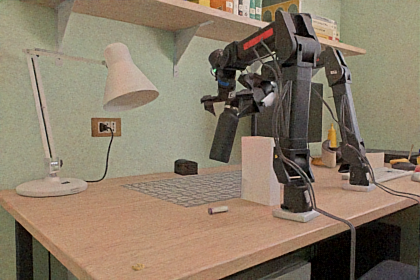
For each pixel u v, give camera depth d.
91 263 0.553
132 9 1.215
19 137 1.162
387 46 2.147
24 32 1.155
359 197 1.034
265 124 1.642
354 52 1.966
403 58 2.080
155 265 0.547
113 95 0.858
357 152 1.119
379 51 2.184
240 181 1.279
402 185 1.228
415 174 1.315
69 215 0.822
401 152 1.923
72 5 1.107
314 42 0.797
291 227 0.743
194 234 0.694
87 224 0.754
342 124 1.144
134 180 1.289
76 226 0.740
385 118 2.171
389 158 1.830
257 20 1.425
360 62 2.277
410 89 2.058
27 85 1.169
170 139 1.545
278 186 0.938
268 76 1.312
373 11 2.203
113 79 0.880
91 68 1.304
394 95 2.126
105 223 0.762
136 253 0.595
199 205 0.923
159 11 1.236
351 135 1.142
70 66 1.255
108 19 1.336
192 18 1.319
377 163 1.612
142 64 1.438
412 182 1.288
